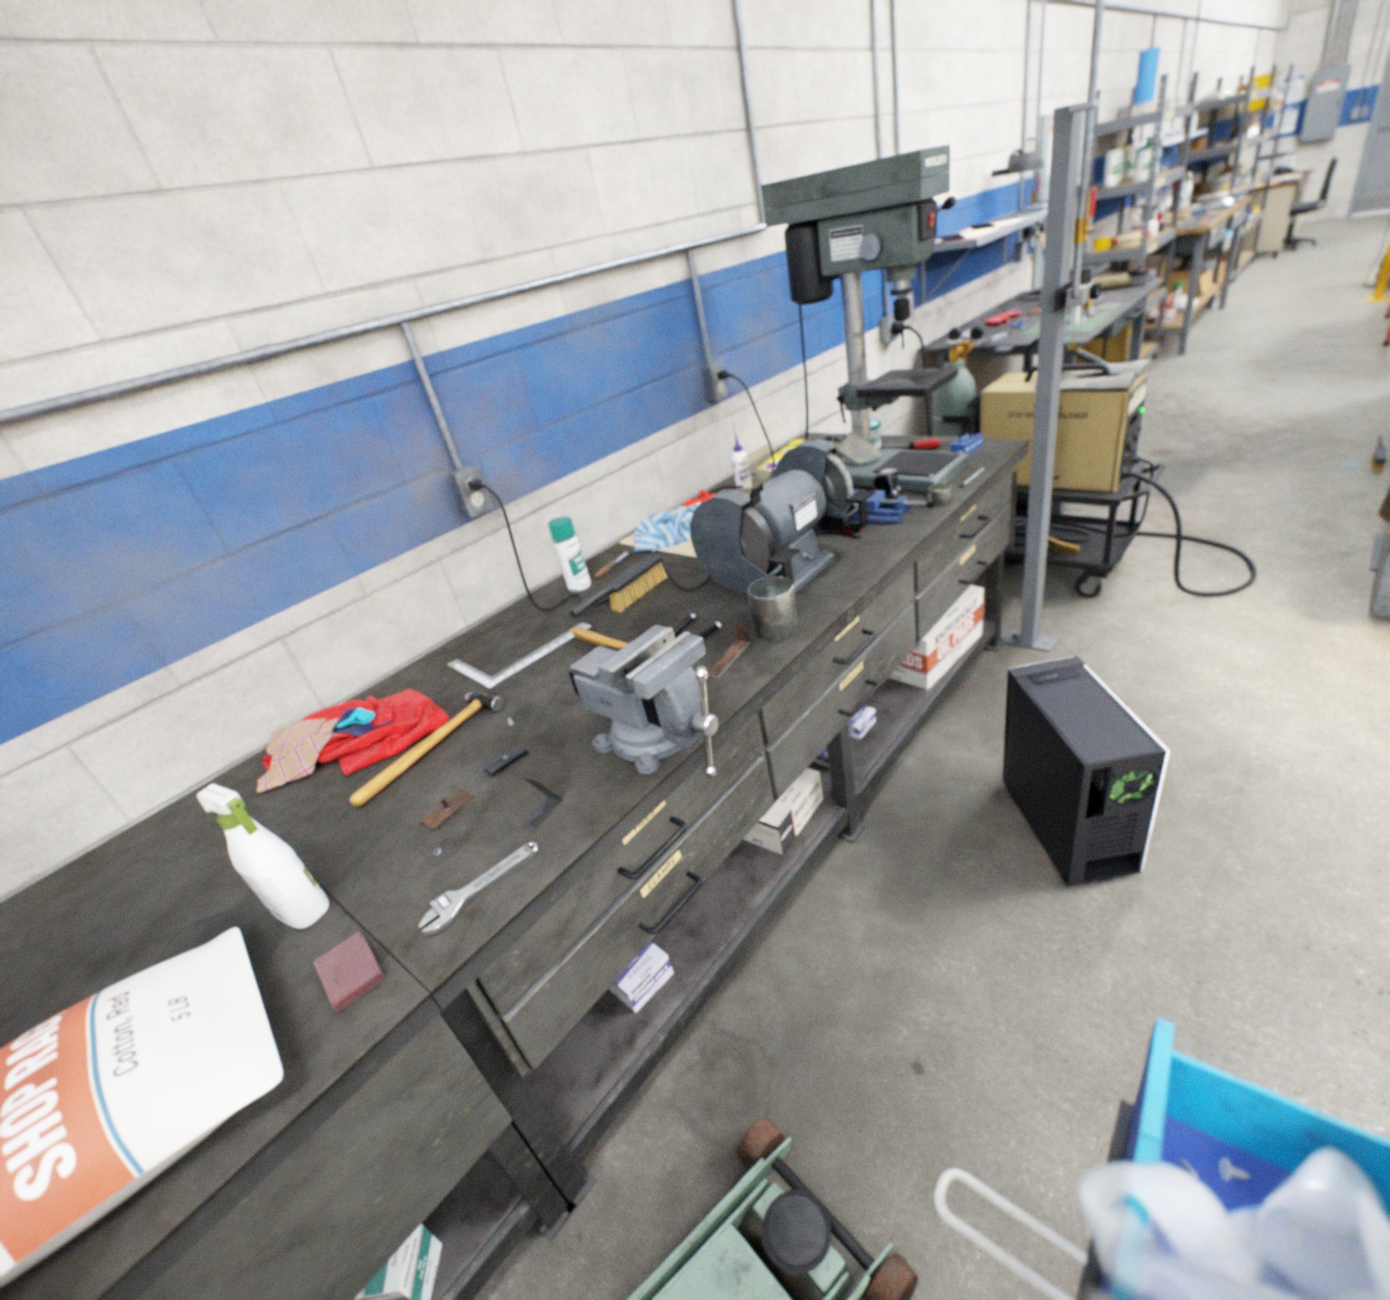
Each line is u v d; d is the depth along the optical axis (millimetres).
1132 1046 1491
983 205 3666
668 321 2196
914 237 1821
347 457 1568
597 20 1793
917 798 2187
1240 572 2916
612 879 1239
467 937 1020
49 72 1109
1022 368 4361
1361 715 2149
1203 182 6881
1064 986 1622
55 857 1331
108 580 1300
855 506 1830
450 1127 1077
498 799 1267
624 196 1971
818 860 2053
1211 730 2207
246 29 1278
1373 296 5986
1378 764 1986
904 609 1955
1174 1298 595
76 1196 739
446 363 1691
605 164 1903
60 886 1277
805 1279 1265
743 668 1485
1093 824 1700
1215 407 4549
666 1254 1332
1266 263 8081
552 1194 1370
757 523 1547
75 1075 795
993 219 3740
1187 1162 670
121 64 1167
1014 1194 1315
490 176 1673
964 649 2563
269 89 1321
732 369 2471
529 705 1510
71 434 1219
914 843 2043
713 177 2206
